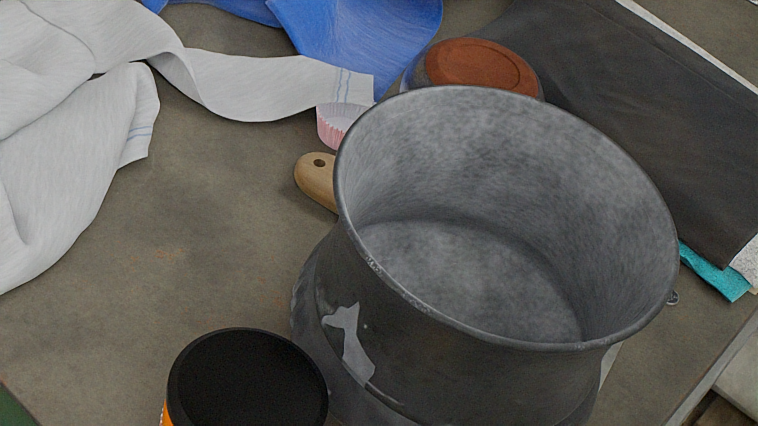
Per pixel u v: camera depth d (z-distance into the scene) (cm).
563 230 49.0
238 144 65.1
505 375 40.7
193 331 55.0
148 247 59.1
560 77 66.9
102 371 53.2
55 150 62.0
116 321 55.4
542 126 48.1
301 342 48.5
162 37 67.9
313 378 43.2
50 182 59.7
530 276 52.9
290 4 70.0
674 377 52.3
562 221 48.9
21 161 61.1
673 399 51.4
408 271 55.0
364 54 71.4
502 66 60.2
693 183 60.0
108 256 58.6
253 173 63.3
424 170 50.8
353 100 64.1
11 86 64.1
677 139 62.9
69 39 69.3
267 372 43.5
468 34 71.6
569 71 67.4
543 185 49.0
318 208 61.3
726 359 58.9
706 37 74.0
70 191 59.4
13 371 53.2
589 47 69.4
